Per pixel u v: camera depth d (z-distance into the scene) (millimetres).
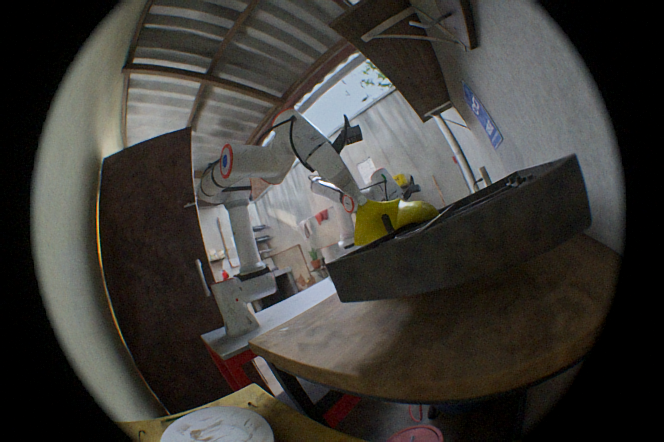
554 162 74
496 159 466
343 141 386
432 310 194
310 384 705
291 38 1171
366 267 179
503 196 88
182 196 946
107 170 673
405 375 107
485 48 135
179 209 920
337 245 1156
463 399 74
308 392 637
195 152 2156
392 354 145
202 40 854
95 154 487
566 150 79
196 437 78
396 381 105
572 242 82
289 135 378
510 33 58
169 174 929
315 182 1048
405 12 233
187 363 648
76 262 236
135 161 815
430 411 403
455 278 119
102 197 630
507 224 88
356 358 161
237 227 727
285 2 770
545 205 64
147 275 716
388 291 165
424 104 696
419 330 166
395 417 516
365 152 2216
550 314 54
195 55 961
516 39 57
